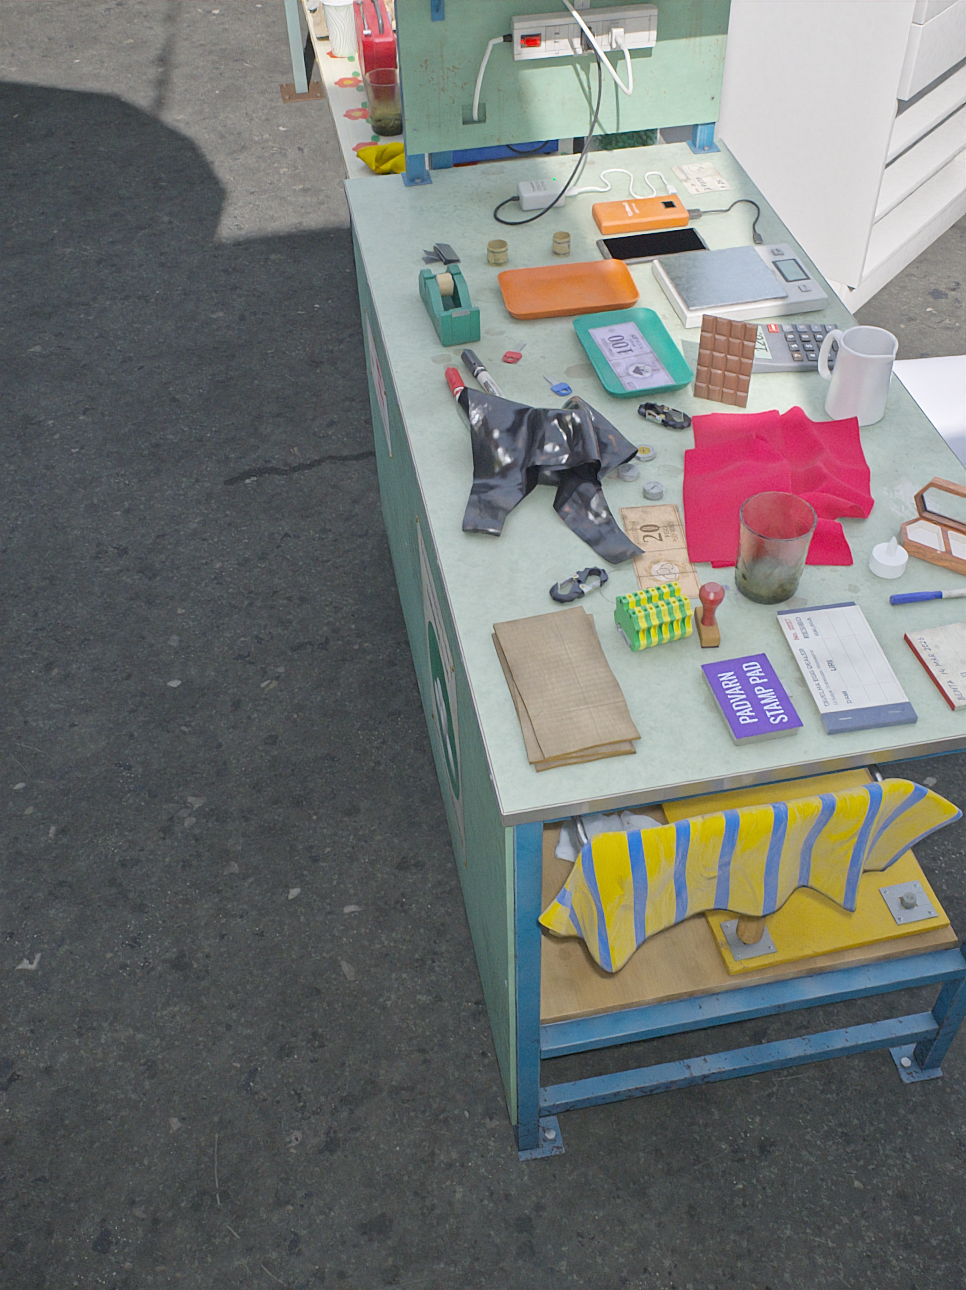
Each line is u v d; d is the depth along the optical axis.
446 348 1.740
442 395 1.663
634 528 1.467
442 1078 1.847
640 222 1.941
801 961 1.621
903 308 3.269
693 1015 1.592
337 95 2.576
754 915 1.300
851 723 1.245
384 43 2.461
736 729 1.236
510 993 1.456
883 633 1.342
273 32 4.675
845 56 2.814
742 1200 1.718
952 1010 1.711
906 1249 1.671
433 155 2.102
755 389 1.657
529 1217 1.709
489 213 2.006
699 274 1.802
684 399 1.645
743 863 1.241
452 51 1.944
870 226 3.015
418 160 2.063
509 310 1.772
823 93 2.895
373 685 2.392
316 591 2.576
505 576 1.417
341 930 2.023
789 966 1.616
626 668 1.314
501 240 1.890
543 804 1.195
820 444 1.536
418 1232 1.698
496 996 1.627
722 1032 1.888
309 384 3.091
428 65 1.951
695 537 1.449
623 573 1.416
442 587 1.500
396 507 2.115
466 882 1.842
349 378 3.105
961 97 3.109
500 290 1.843
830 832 1.238
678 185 2.058
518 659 1.310
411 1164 1.762
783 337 1.714
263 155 3.970
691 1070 1.711
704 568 1.418
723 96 3.059
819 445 1.536
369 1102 1.825
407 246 1.939
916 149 3.248
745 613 1.367
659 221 1.945
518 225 1.977
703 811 1.774
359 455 2.889
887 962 1.638
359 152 2.321
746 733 1.232
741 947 1.621
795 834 1.223
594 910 1.232
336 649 2.460
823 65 2.857
